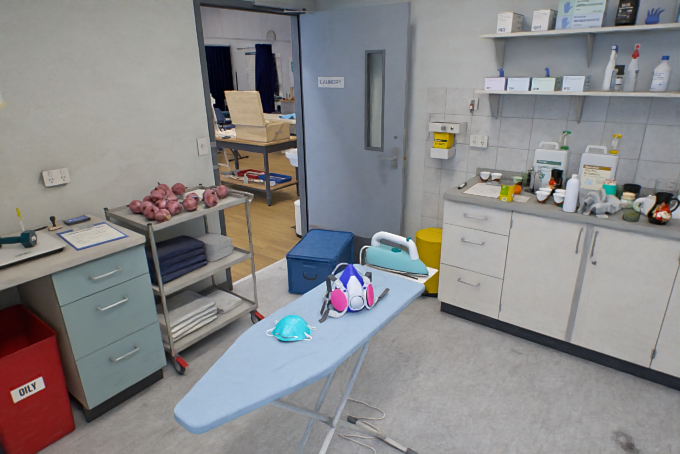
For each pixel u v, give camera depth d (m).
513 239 2.536
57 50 2.168
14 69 2.045
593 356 2.518
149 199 2.474
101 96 2.376
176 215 2.408
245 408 1.085
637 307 2.239
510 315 2.688
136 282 2.139
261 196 5.924
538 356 2.587
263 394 1.118
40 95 2.149
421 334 2.821
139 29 2.465
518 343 2.711
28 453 1.963
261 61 9.962
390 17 2.947
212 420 1.042
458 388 2.344
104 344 2.071
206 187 2.883
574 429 2.068
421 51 3.098
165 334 2.551
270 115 9.205
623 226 2.148
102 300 2.020
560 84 2.628
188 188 2.934
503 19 2.498
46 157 2.225
